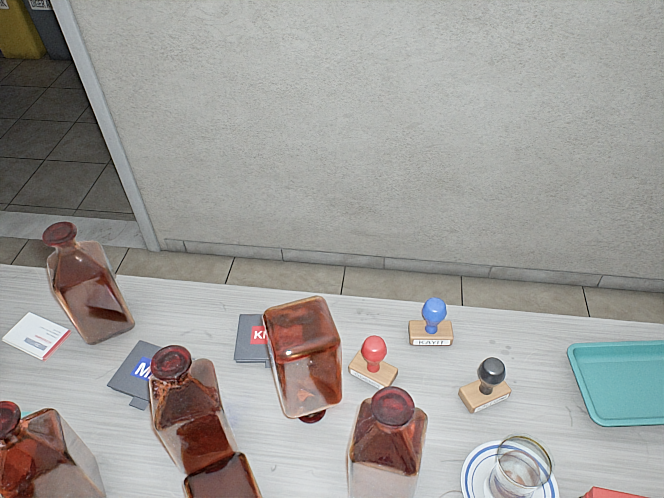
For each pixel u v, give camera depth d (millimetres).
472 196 1807
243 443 672
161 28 1521
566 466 642
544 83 1487
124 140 1834
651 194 1704
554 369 732
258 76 1590
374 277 2097
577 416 685
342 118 1656
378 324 790
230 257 2188
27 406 714
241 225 2059
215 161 1847
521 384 718
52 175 2586
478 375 729
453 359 747
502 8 1359
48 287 855
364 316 801
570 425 677
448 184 1785
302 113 1662
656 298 1993
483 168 1720
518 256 1980
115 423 694
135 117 1758
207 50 1552
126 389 711
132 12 1498
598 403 692
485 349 757
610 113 1524
